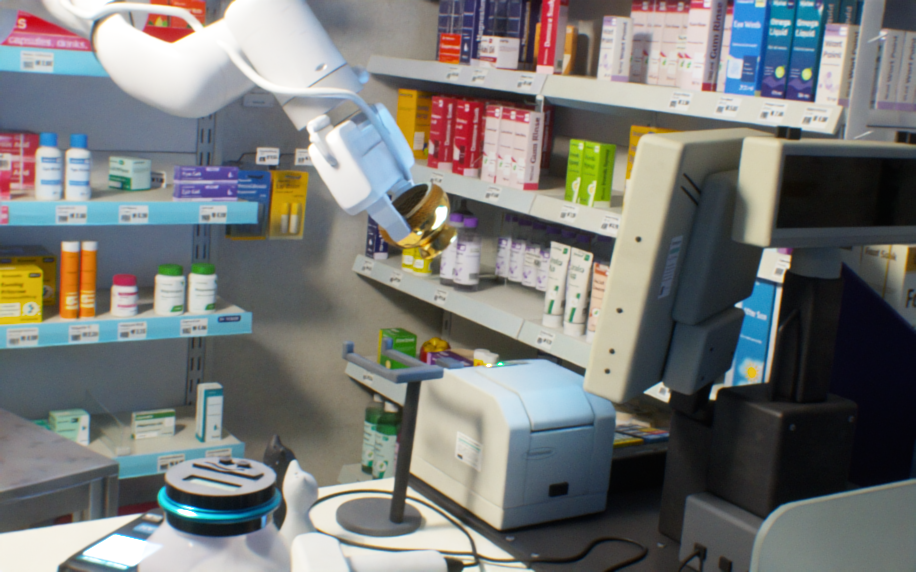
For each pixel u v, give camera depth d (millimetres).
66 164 2196
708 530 1201
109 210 2199
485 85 2352
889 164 1176
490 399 1277
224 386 2737
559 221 2170
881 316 1350
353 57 2749
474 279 2497
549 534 1285
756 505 1177
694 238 1163
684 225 1144
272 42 1128
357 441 2958
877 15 1640
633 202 1110
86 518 1538
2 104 2339
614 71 2128
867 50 1643
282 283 2764
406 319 2965
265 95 2635
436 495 1369
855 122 1659
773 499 1164
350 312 2876
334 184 1092
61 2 1207
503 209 2782
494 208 2812
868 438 1369
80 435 2354
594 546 1264
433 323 3010
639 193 1107
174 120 2527
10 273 2151
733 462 1201
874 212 1177
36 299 2185
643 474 1437
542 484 1291
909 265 1356
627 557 1243
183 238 2587
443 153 2552
